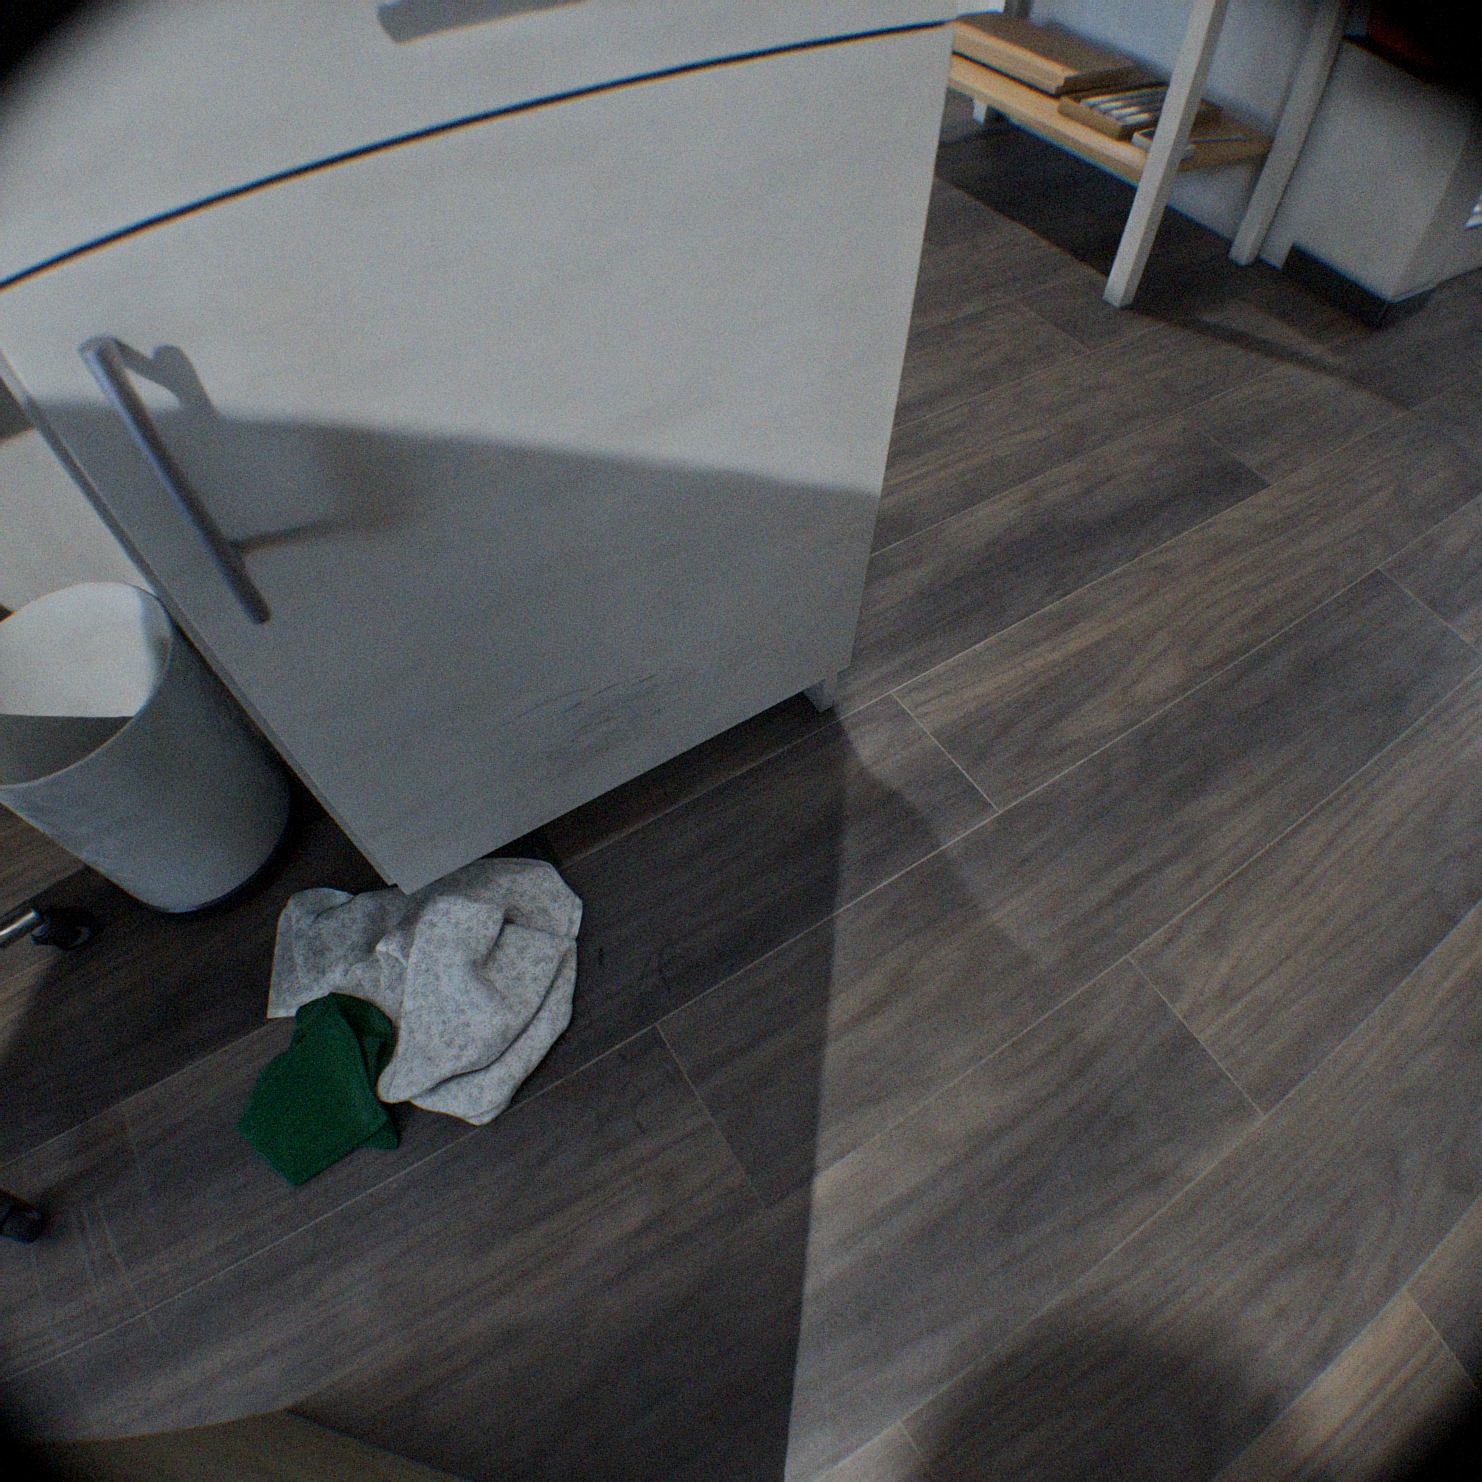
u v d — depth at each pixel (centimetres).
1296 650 108.9
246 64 29.7
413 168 36.4
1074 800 97.1
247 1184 75.6
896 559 117.6
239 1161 76.7
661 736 84.1
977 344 145.5
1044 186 180.9
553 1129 78.8
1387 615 112.4
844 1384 67.4
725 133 42.9
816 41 42.4
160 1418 64.4
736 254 49.0
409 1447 64.5
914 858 93.4
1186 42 115.6
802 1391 67.2
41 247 30.2
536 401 49.4
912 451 129.8
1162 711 103.7
